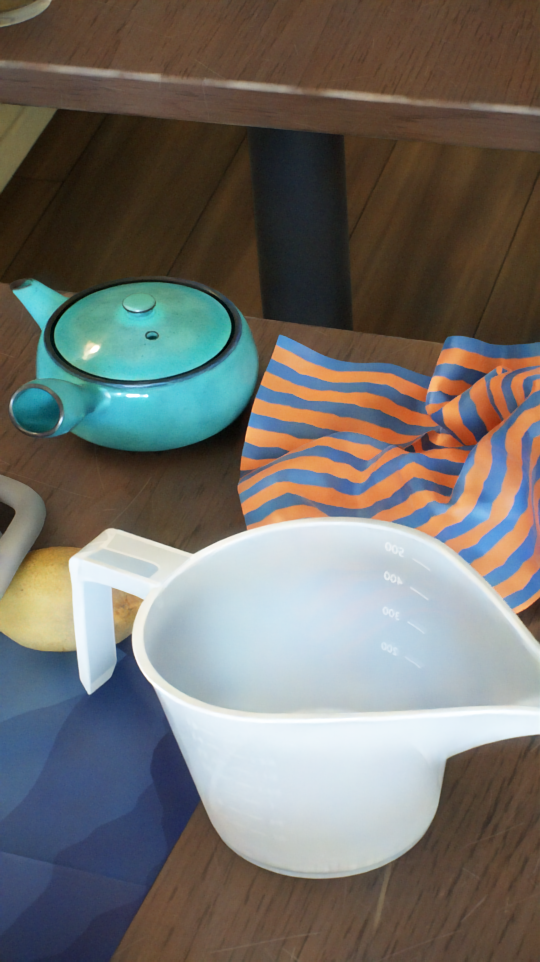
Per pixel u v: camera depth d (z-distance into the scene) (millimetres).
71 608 871
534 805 844
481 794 849
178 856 834
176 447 981
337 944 803
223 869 829
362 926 808
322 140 1581
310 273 1662
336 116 1200
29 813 850
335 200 1626
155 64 1214
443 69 1200
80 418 935
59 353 973
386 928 807
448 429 959
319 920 811
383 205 2313
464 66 1202
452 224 2286
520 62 1202
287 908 815
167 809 849
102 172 2374
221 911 815
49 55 1225
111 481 980
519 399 908
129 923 812
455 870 824
